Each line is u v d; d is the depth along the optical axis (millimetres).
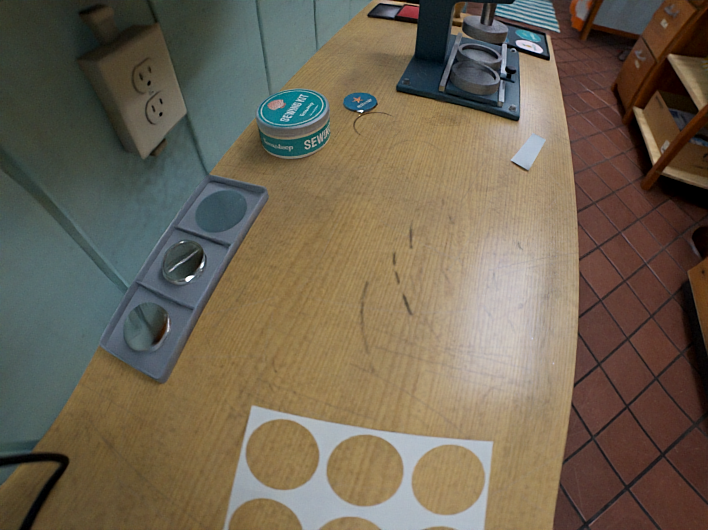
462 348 370
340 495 290
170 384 341
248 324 382
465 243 442
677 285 1391
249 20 462
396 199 478
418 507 283
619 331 1275
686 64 1579
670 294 1367
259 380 349
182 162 444
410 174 504
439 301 400
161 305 386
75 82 252
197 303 376
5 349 252
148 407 325
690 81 1468
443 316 390
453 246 439
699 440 1031
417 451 313
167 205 440
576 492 958
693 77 1493
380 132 554
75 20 238
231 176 501
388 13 846
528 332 379
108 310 371
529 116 598
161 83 314
